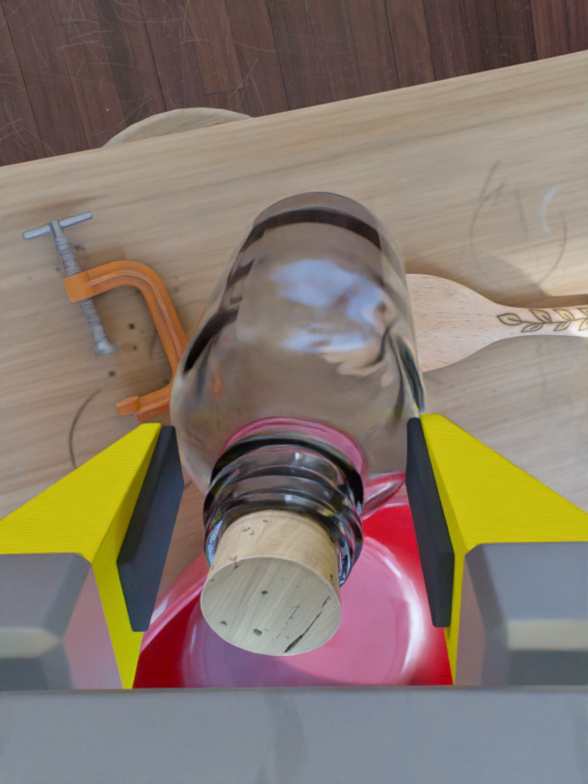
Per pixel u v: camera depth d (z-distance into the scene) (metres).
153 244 0.389
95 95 1.066
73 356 0.388
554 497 0.077
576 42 1.234
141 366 0.398
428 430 0.094
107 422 0.398
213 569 0.075
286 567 0.073
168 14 1.073
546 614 0.057
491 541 0.070
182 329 0.400
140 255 0.389
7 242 0.372
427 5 1.164
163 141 0.383
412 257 0.426
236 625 0.077
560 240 0.448
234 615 0.077
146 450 0.094
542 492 0.078
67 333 0.386
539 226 0.443
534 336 0.453
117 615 0.078
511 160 0.432
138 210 0.385
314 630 0.077
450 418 0.448
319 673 0.446
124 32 1.063
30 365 0.384
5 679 0.060
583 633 0.056
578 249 0.451
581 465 0.476
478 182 0.429
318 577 0.073
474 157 0.426
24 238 0.361
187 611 0.411
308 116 0.399
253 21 1.103
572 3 1.222
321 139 0.403
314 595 0.074
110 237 0.384
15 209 0.371
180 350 0.387
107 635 0.072
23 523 0.078
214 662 0.429
